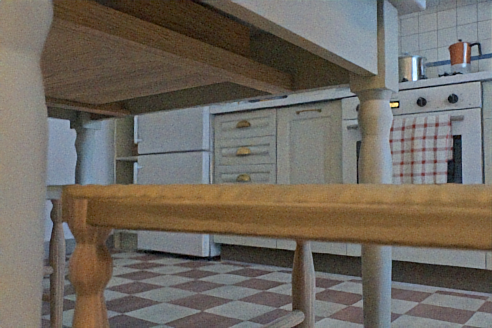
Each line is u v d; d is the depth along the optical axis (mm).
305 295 659
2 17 244
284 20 479
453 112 1888
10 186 242
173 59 600
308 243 672
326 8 557
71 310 1683
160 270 2469
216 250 2762
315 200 276
